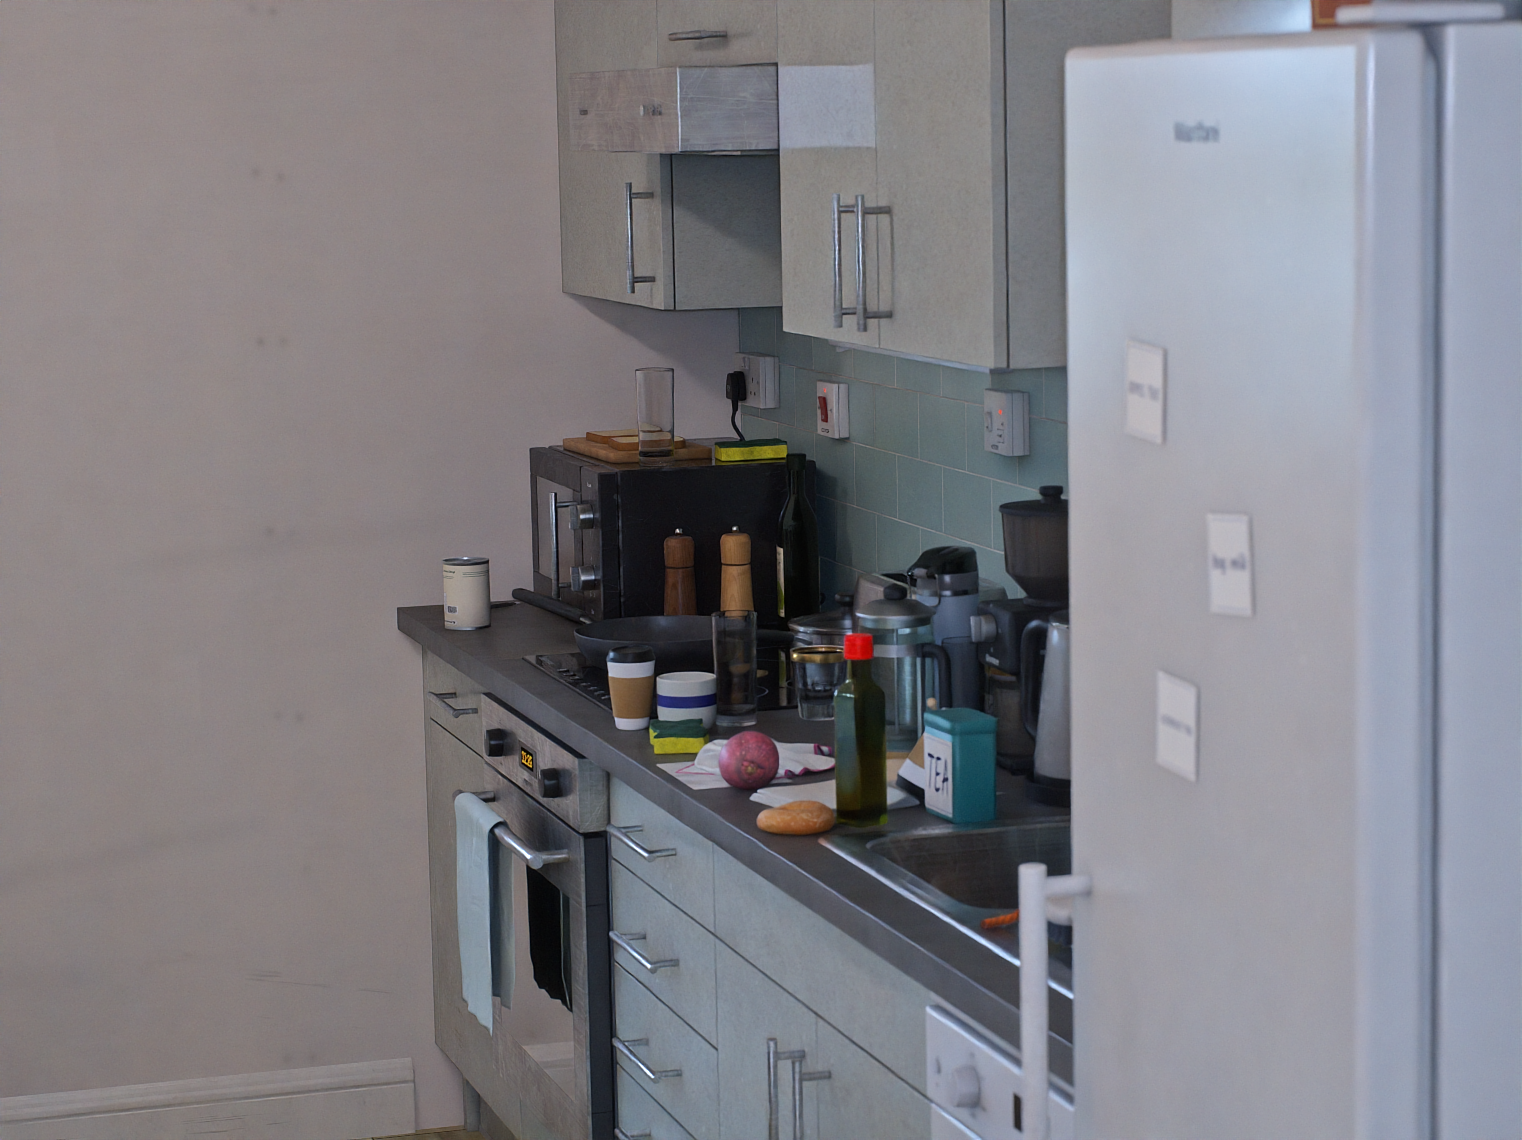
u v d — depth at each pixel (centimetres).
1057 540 460.0
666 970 453.8
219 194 576.2
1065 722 412.5
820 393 555.2
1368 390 243.9
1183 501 273.7
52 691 578.0
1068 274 293.6
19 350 569.8
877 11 431.7
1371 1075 250.3
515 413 595.2
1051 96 398.8
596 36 562.1
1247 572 262.8
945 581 446.9
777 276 538.2
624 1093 478.9
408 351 588.6
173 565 581.4
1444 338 245.2
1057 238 401.1
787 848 393.1
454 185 587.5
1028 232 400.0
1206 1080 276.1
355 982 599.1
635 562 547.2
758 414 596.6
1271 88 254.4
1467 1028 252.1
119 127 570.2
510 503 596.9
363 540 590.2
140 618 580.8
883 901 365.9
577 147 521.5
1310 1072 257.9
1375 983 249.4
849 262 447.7
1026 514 430.0
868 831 399.4
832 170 452.1
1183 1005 279.5
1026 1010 296.6
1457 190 243.8
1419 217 243.3
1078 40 398.9
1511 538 248.3
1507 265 245.6
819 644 493.9
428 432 591.2
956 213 409.3
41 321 570.3
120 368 574.9
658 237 533.8
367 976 599.6
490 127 588.0
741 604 545.8
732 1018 425.5
